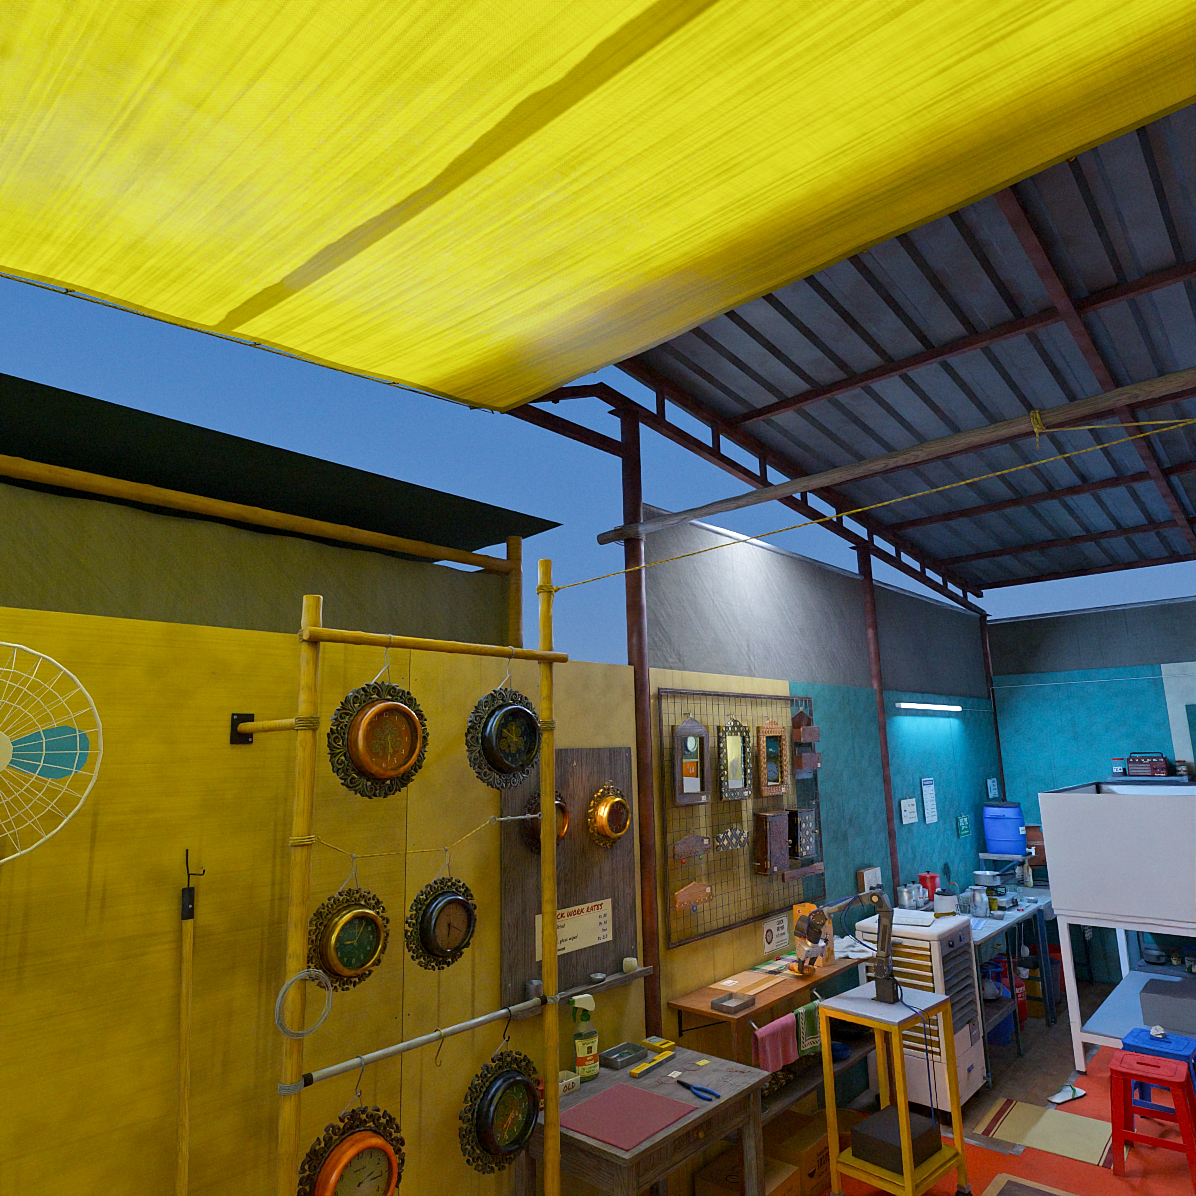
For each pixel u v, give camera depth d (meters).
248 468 2.607
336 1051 2.214
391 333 2.205
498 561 3.308
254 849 2.129
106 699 1.923
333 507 2.991
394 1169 1.883
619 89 1.297
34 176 1.459
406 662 2.568
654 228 1.746
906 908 4.769
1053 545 5.987
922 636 6.032
